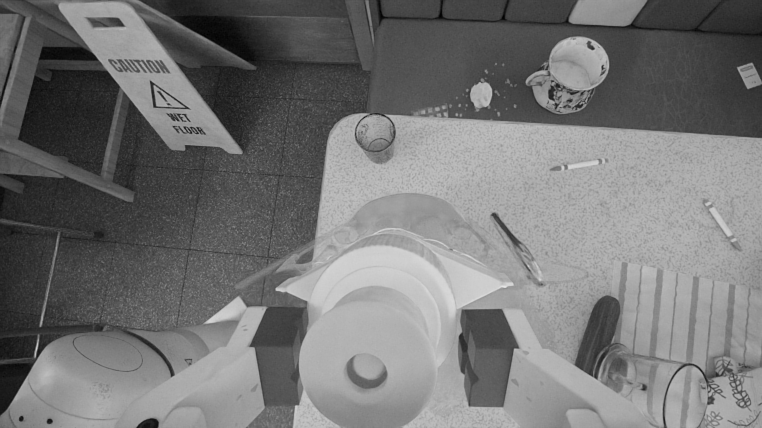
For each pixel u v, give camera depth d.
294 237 1.429
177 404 0.070
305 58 1.494
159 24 1.098
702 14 0.886
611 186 0.624
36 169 1.259
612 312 0.561
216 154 1.509
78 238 1.504
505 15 0.976
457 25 1.008
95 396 0.309
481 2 0.931
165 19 1.057
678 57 0.945
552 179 0.634
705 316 0.580
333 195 0.661
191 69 1.579
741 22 0.893
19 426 0.299
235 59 1.417
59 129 1.589
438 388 0.598
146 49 1.058
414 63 1.001
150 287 1.445
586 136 0.641
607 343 0.556
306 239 1.424
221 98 1.546
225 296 1.416
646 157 0.627
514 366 0.086
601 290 0.600
